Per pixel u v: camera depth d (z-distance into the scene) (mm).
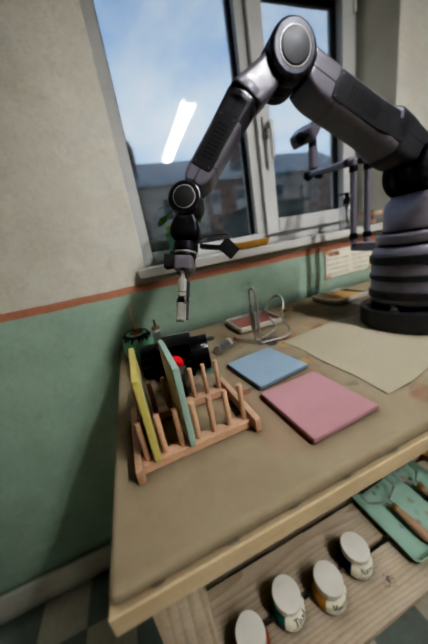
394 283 531
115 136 788
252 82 372
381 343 510
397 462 292
